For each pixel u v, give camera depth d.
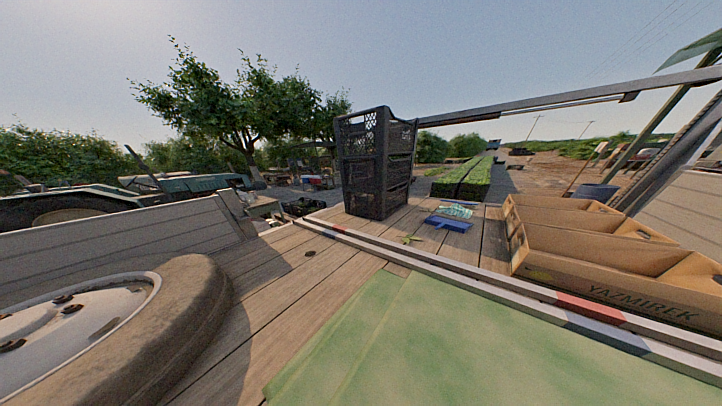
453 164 12.249
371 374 0.356
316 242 0.926
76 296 0.418
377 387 0.336
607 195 2.504
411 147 1.166
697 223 0.661
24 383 0.284
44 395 0.243
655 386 0.317
